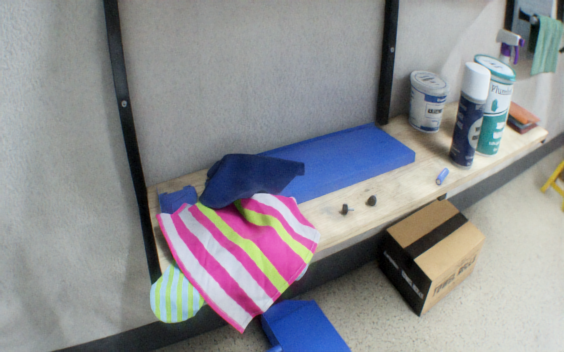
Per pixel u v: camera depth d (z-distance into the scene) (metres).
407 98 0.919
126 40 0.565
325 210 0.650
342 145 0.797
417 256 0.989
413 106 0.856
